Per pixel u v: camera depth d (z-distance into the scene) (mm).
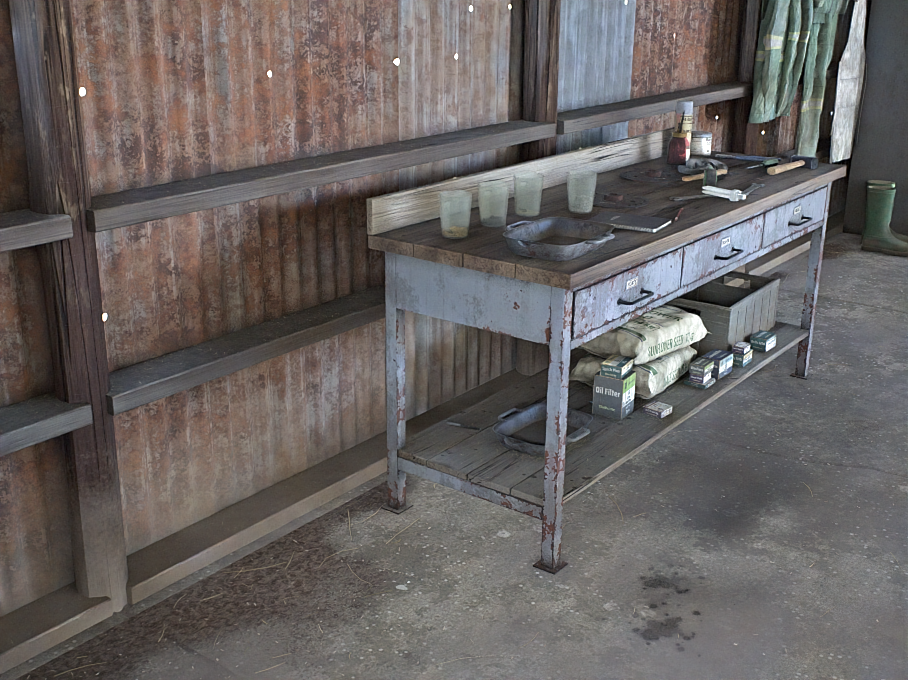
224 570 2959
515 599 2841
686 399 3627
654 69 4762
